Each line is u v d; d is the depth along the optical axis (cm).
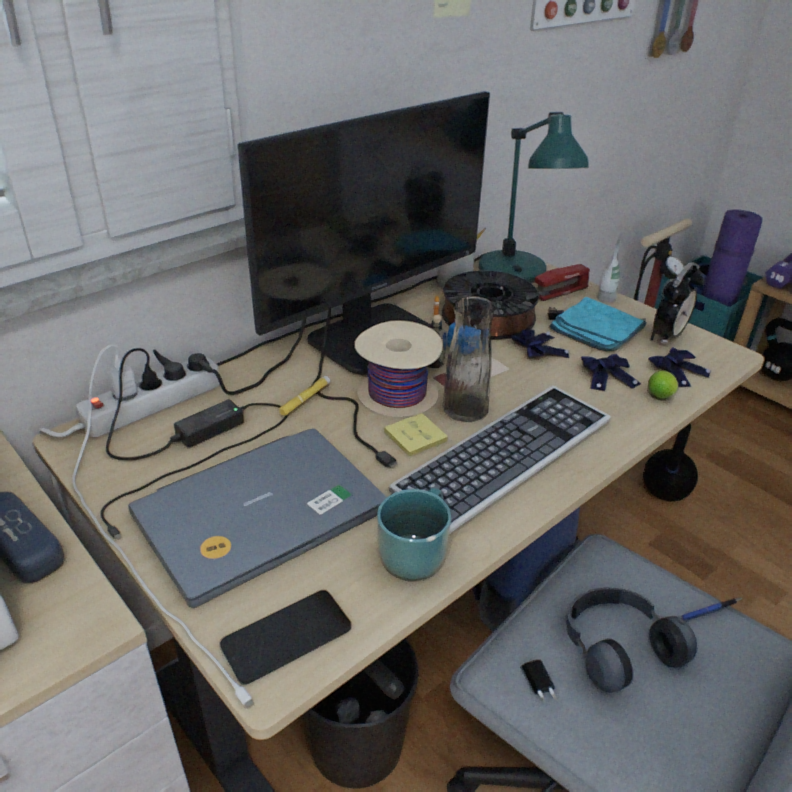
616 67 192.6
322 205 121.3
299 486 108.4
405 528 102.2
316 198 119.8
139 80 113.8
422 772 149.4
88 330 125.3
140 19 109.8
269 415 126.2
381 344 126.6
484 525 105.9
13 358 118.5
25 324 117.4
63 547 99.4
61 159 111.3
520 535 104.4
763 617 182.7
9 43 99.6
